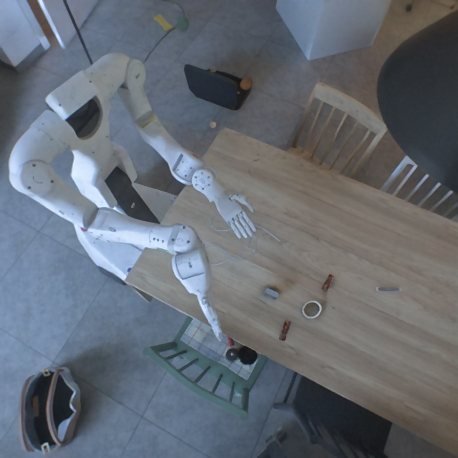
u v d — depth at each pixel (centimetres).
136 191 144.2
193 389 98.3
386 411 107.3
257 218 135.3
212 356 141.5
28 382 158.9
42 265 204.8
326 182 142.4
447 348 115.2
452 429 105.2
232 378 138.1
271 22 298.5
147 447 166.3
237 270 126.5
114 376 179.6
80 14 289.4
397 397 109.0
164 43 286.4
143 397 175.5
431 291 123.4
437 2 289.5
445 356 114.2
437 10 307.4
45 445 160.1
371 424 131.4
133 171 134.8
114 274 183.0
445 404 108.1
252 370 139.4
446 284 124.5
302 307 119.8
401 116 46.1
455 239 132.0
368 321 119.0
